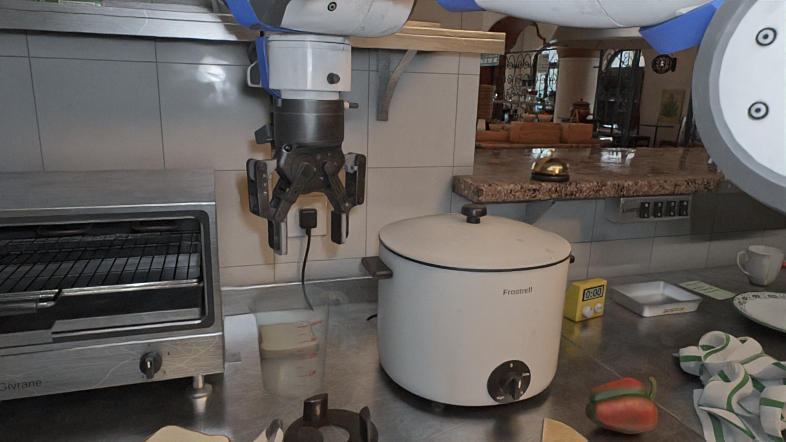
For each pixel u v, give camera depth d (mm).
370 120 1134
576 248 1382
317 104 545
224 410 800
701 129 195
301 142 552
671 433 779
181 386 859
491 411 818
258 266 1136
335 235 638
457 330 775
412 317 804
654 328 1126
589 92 10116
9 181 841
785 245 1620
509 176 1231
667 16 276
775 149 169
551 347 836
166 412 791
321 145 559
